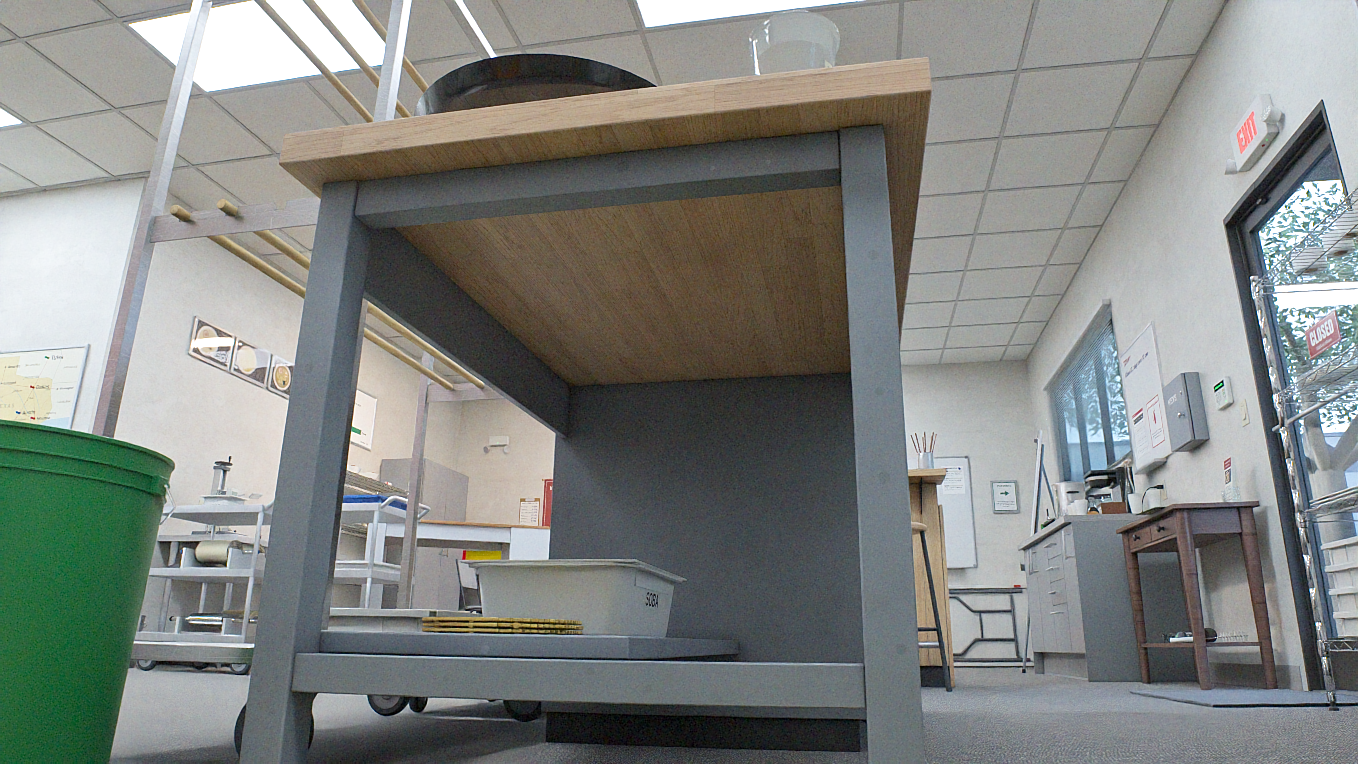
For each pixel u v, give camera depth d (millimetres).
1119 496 5700
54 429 933
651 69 4267
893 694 762
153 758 1305
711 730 1641
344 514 4443
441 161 1016
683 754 1535
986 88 4371
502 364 1532
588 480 1829
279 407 6466
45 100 4470
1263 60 3421
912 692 759
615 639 875
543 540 5241
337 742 1604
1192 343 4352
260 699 878
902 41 4039
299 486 942
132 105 4528
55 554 920
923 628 3699
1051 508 7719
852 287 884
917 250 6199
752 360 1720
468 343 1397
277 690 877
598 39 4043
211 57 4146
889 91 886
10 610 879
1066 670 5212
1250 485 3762
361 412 7574
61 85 4348
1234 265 3818
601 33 4012
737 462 1777
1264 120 3304
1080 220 5717
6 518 891
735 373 1803
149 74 4278
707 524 1751
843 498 1712
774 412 1793
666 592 1388
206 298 5746
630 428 1845
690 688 803
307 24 3929
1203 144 4072
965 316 7425
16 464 906
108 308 4991
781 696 785
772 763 1425
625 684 815
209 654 1217
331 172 1040
